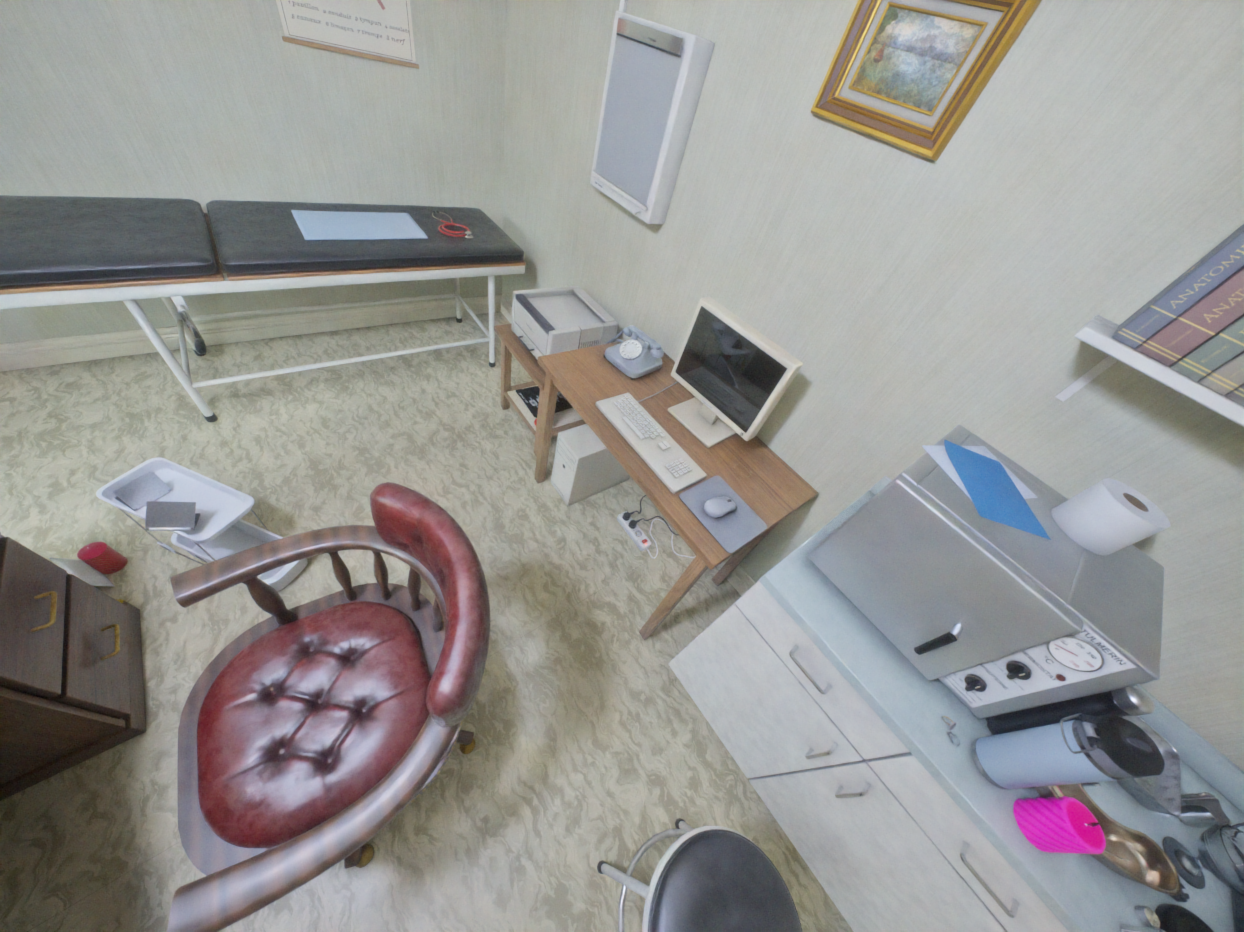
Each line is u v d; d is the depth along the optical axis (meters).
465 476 1.946
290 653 0.902
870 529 0.809
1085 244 0.768
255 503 1.610
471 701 0.648
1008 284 0.870
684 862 0.833
